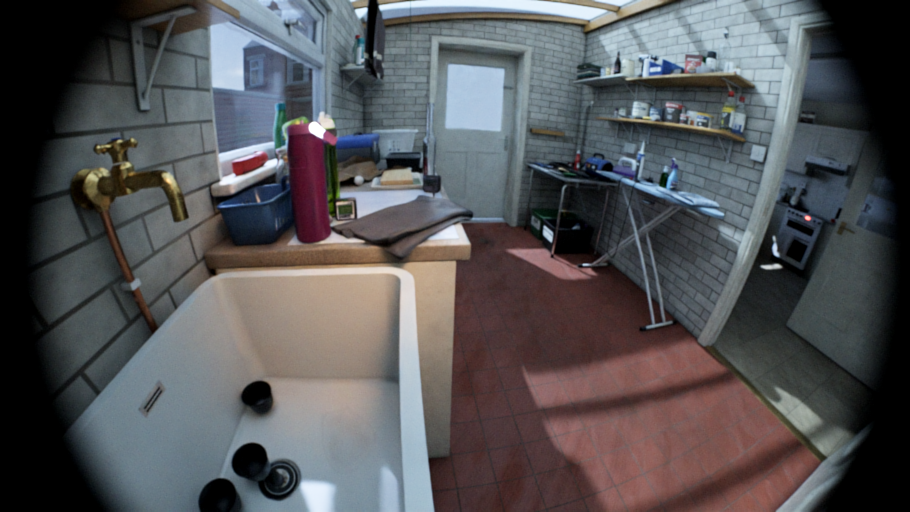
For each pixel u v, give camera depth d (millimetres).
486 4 2123
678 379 1333
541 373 1440
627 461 945
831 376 1107
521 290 2185
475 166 3350
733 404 1108
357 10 1877
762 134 1062
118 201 271
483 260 2613
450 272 634
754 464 782
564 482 896
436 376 774
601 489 850
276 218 570
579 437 1081
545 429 1130
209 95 467
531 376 1422
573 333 1739
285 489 374
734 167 1292
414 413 279
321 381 623
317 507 359
